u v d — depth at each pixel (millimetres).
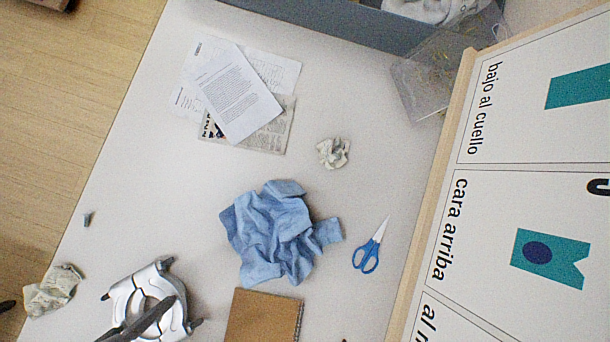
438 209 247
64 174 1265
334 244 486
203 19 549
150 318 367
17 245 1222
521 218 179
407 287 236
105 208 498
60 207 1244
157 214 496
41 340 468
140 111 523
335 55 536
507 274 175
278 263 421
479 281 190
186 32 546
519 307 163
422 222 244
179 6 554
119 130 519
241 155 510
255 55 532
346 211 494
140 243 489
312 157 508
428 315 218
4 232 1230
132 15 1375
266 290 476
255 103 522
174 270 482
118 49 1350
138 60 1341
